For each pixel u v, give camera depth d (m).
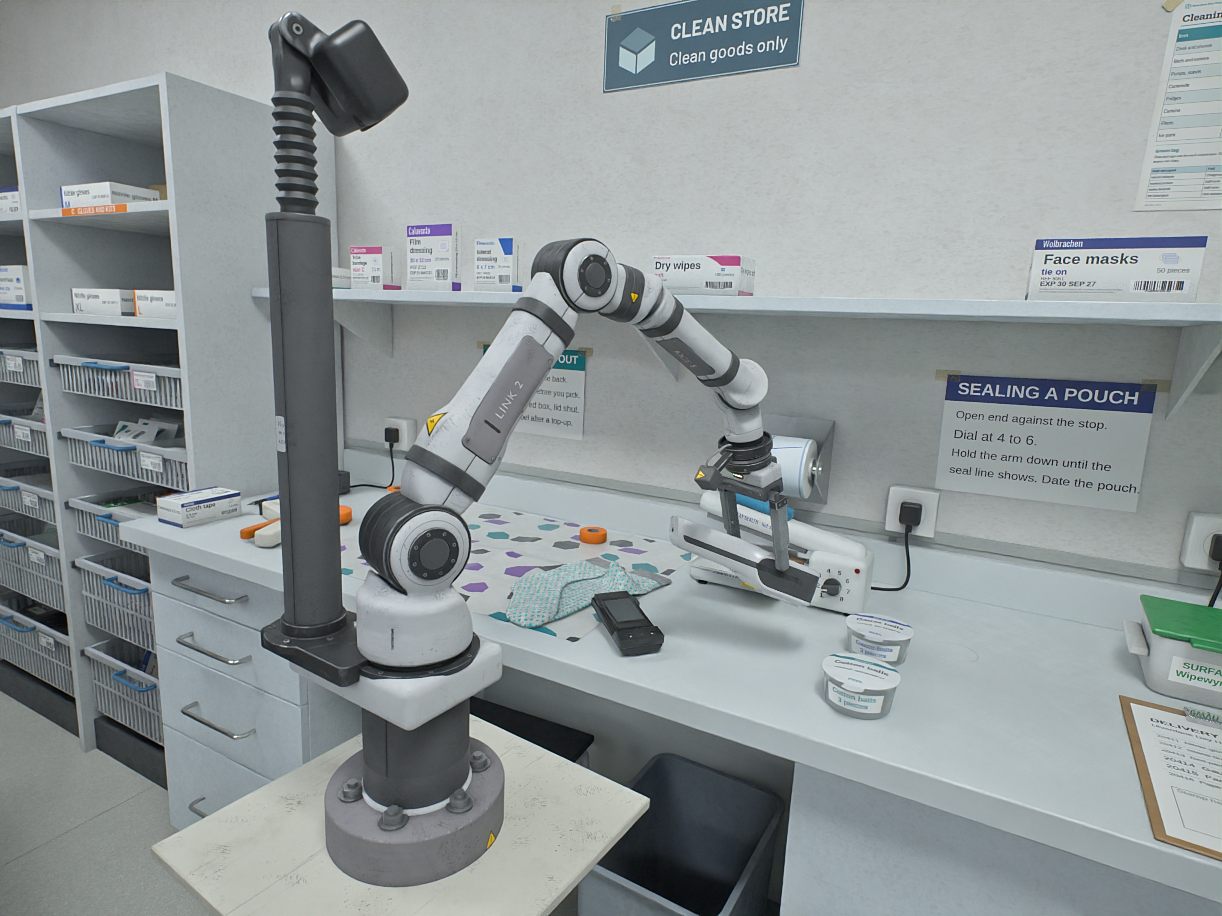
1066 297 0.957
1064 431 1.179
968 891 0.801
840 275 1.320
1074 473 1.180
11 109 1.823
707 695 0.899
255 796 0.719
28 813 1.897
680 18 1.394
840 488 1.376
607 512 1.611
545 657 0.990
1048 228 1.153
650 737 1.678
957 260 1.223
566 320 0.671
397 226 1.834
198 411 1.650
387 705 0.597
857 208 1.289
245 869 0.625
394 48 1.755
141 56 2.253
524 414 1.717
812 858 0.889
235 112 1.640
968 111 1.184
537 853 0.657
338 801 0.650
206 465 1.684
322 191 1.869
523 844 0.668
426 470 0.613
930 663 1.014
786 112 1.325
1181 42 1.042
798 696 0.906
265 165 1.720
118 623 1.988
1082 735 0.845
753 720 0.848
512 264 1.428
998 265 1.194
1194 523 1.083
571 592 1.200
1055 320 1.028
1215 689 0.915
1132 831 0.682
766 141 1.350
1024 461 1.213
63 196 1.869
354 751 0.799
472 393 0.636
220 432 1.704
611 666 0.964
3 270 2.115
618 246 1.534
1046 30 1.118
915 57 1.210
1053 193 1.143
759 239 1.383
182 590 1.517
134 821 1.881
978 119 1.179
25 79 2.607
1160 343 1.104
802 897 0.903
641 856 1.397
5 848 1.773
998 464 1.233
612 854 1.285
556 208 1.596
